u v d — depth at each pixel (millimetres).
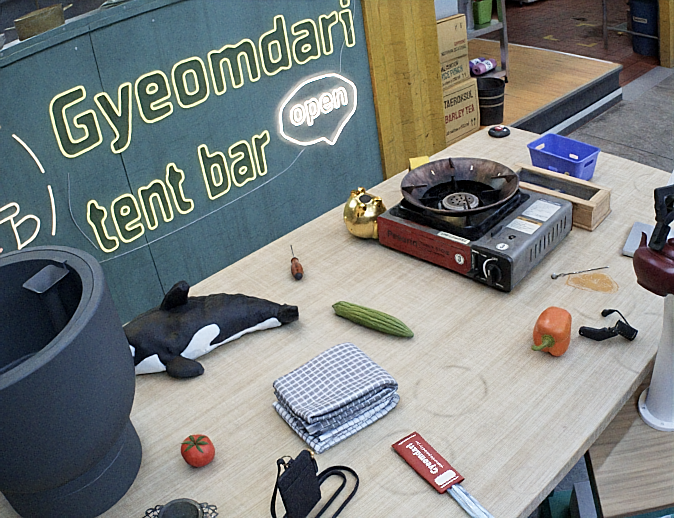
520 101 3640
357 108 2610
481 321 1266
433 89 2881
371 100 2647
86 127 1870
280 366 1237
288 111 2385
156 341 1241
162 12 1918
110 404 888
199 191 2238
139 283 2187
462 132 3251
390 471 984
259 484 994
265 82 2274
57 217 1905
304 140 2481
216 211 2314
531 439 991
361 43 2512
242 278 1519
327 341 1282
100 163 1951
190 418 1143
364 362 1111
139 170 2055
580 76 3937
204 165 2218
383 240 1528
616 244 1420
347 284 1440
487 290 1349
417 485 952
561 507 1507
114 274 2109
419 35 2735
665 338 997
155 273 2220
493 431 1021
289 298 1425
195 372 1229
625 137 3677
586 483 1443
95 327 855
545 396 1066
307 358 1247
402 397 1122
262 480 1001
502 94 3292
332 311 1364
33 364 765
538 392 1078
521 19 6539
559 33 5912
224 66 2141
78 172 1909
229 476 1015
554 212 1399
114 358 905
